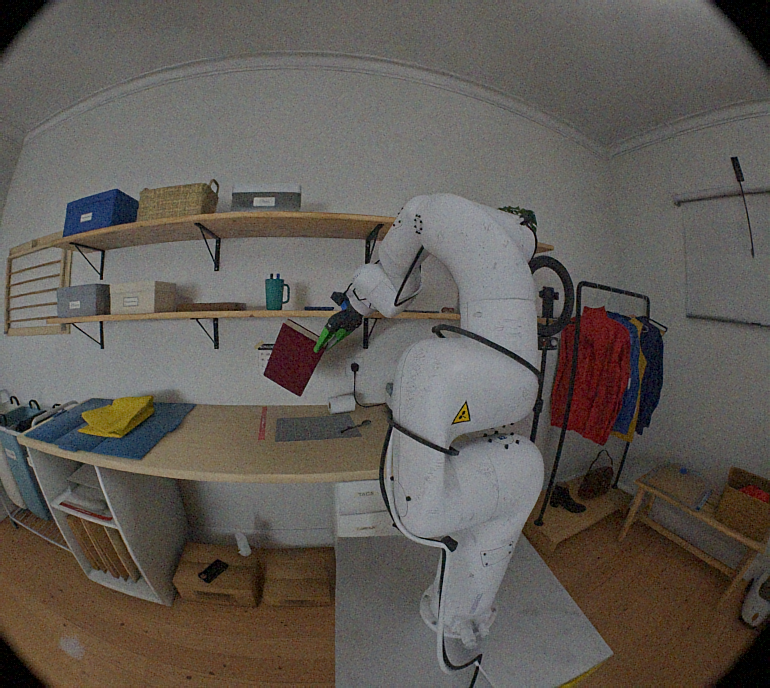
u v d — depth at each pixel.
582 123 1.313
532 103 1.274
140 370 1.105
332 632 0.840
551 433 1.678
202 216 0.843
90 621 0.398
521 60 0.928
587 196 1.544
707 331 0.995
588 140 1.466
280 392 1.274
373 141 1.216
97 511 0.655
